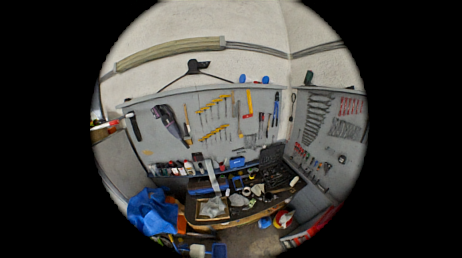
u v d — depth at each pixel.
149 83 0.640
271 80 0.826
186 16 0.486
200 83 0.779
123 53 0.411
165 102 0.721
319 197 0.549
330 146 0.531
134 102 0.556
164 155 0.879
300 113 0.896
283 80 0.953
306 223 0.523
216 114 0.877
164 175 0.896
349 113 0.341
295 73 0.864
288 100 1.062
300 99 0.862
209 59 0.721
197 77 0.754
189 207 0.662
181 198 1.241
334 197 0.359
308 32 0.465
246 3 0.520
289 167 1.096
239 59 0.776
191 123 0.846
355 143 0.287
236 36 0.681
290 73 0.934
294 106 1.003
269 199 0.719
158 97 0.642
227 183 0.904
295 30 0.595
